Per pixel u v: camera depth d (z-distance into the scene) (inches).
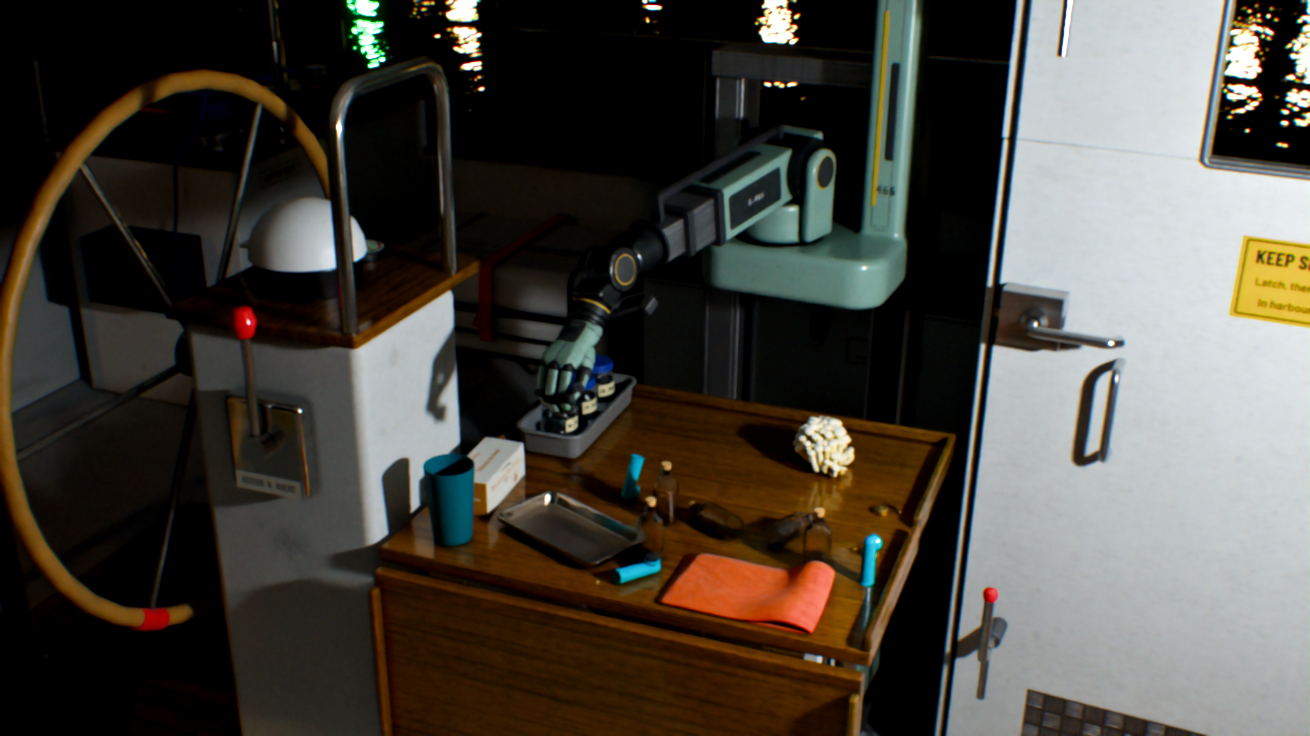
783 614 74.85
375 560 84.44
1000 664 99.43
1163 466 88.84
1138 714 95.95
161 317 168.12
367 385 80.13
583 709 79.99
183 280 157.11
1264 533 87.44
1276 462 85.51
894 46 92.73
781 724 75.24
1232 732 93.28
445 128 84.28
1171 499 89.39
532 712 81.53
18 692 116.82
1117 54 81.17
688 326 165.02
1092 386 89.06
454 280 87.32
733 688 75.51
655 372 169.00
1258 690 91.37
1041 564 95.17
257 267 82.88
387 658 84.20
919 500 88.71
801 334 160.08
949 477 156.03
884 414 107.97
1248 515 87.49
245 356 78.84
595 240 181.78
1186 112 80.61
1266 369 83.79
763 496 89.04
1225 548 88.93
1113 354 87.70
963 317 152.41
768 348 162.28
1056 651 97.05
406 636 82.93
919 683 119.70
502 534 84.17
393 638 83.38
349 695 89.34
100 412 81.80
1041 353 89.79
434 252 91.78
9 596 113.37
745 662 74.56
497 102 192.45
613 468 92.56
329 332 78.08
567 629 78.19
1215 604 90.58
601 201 190.25
